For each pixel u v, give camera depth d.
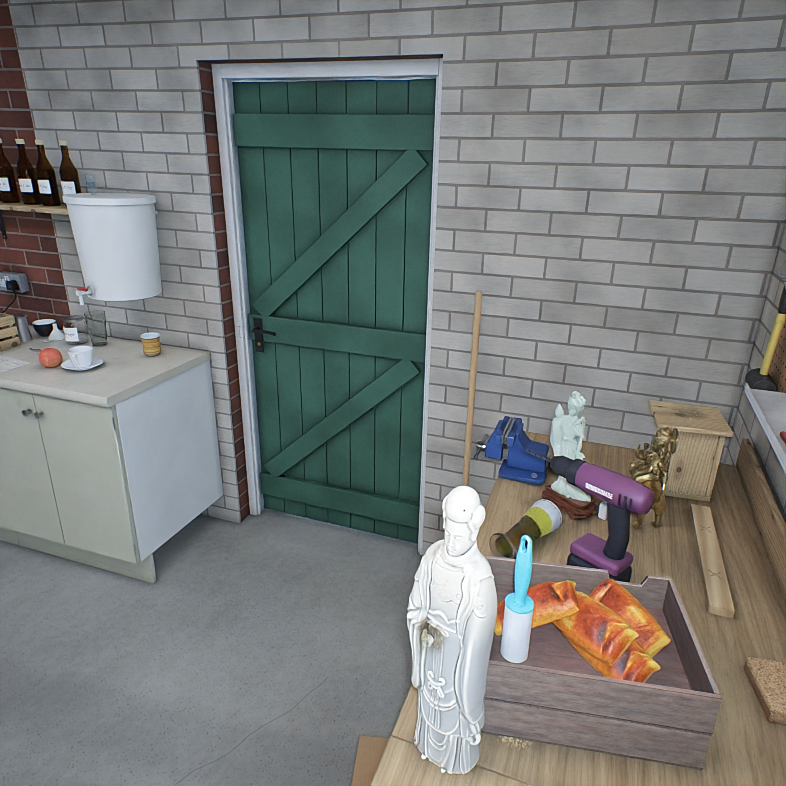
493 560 1.125
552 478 1.691
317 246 2.476
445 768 0.883
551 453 1.834
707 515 1.502
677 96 1.785
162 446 2.494
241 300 2.669
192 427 2.662
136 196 2.318
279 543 2.855
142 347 2.728
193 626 2.351
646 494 1.118
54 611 2.418
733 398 2.014
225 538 2.884
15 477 2.530
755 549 1.406
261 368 2.817
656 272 1.963
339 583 2.598
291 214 2.497
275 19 2.104
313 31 2.074
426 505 2.581
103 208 2.223
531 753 0.914
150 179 2.496
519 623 0.951
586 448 1.872
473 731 0.848
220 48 2.206
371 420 2.707
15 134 2.651
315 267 2.512
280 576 2.634
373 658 2.219
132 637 2.295
